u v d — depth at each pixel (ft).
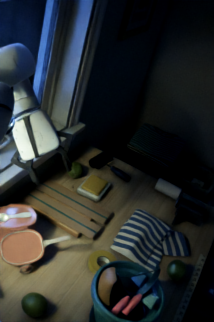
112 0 4.172
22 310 3.188
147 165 6.079
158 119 7.203
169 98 6.913
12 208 3.684
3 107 1.781
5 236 3.441
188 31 6.226
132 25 4.973
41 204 4.201
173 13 6.205
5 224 3.496
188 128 7.003
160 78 6.822
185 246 4.275
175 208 4.865
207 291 6.749
